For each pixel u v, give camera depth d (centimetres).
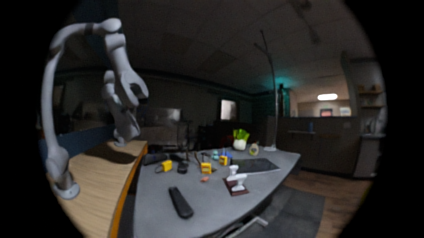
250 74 301.5
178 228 10.7
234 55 209.9
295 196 76.5
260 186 27.0
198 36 151.7
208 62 250.0
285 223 40.2
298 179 115.4
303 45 109.4
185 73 325.7
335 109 304.8
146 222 9.5
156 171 33.8
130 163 36.8
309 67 167.6
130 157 43.2
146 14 78.1
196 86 363.3
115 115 28.9
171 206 17.3
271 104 426.4
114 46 15.9
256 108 505.0
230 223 13.2
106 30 10.8
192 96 355.3
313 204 43.8
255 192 24.1
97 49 51.6
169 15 93.4
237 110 467.0
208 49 194.1
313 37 48.3
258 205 18.6
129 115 34.0
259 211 72.1
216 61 242.8
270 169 37.1
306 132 137.9
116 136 53.2
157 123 286.9
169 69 289.7
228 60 233.2
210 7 85.1
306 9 23.6
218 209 18.1
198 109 367.1
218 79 373.0
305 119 156.8
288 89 341.2
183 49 190.4
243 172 37.4
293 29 86.1
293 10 51.1
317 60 125.7
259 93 490.3
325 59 105.7
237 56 212.4
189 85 348.0
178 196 19.9
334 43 50.2
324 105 385.0
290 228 30.2
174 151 296.4
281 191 99.3
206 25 123.2
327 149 99.7
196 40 163.5
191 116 352.7
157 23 104.6
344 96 203.2
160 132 232.8
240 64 248.4
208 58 231.2
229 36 147.7
